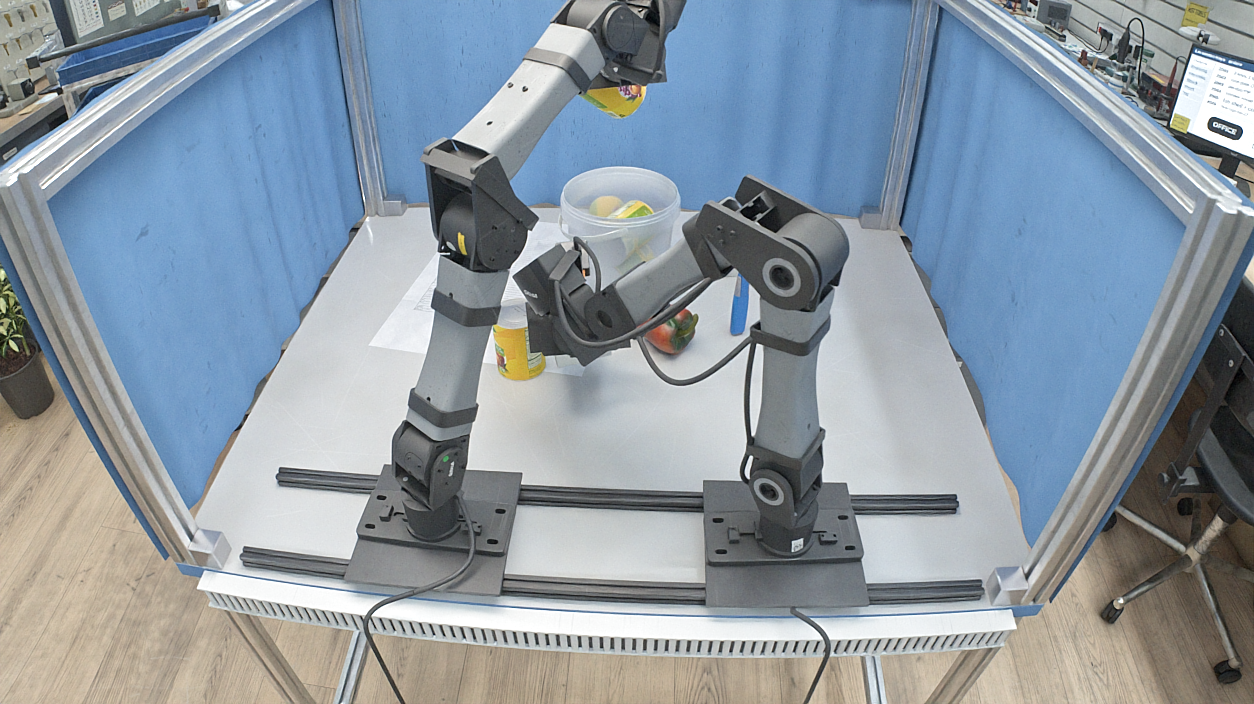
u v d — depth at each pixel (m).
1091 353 0.774
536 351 1.031
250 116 1.061
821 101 1.412
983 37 0.956
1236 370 1.238
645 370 1.181
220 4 2.163
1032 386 0.925
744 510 0.930
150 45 2.165
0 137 2.165
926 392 1.135
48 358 0.661
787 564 0.863
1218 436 1.495
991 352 1.093
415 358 1.206
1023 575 0.818
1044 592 0.806
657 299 0.776
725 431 1.076
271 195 1.171
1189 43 2.344
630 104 1.058
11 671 1.521
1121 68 2.411
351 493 0.983
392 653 1.685
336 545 0.914
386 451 1.045
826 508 0.929
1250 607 1.639
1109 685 1.521
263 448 1.044
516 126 0.709
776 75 1.382
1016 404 0.968
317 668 1.639
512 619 0.842
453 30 1.365
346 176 1.488
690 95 1.429
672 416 1.101
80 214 0.691
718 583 0.846
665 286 0.759
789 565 0.863
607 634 0.827
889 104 1.403
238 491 0.978
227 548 0.888
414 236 1.508
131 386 0.815
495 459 1.035
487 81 1.434
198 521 0.932
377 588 0.866
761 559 0.859
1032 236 0.943
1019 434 0.960
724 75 1.395
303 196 1.283
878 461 1.024
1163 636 1.606
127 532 1.917
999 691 1.556
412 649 1.697
